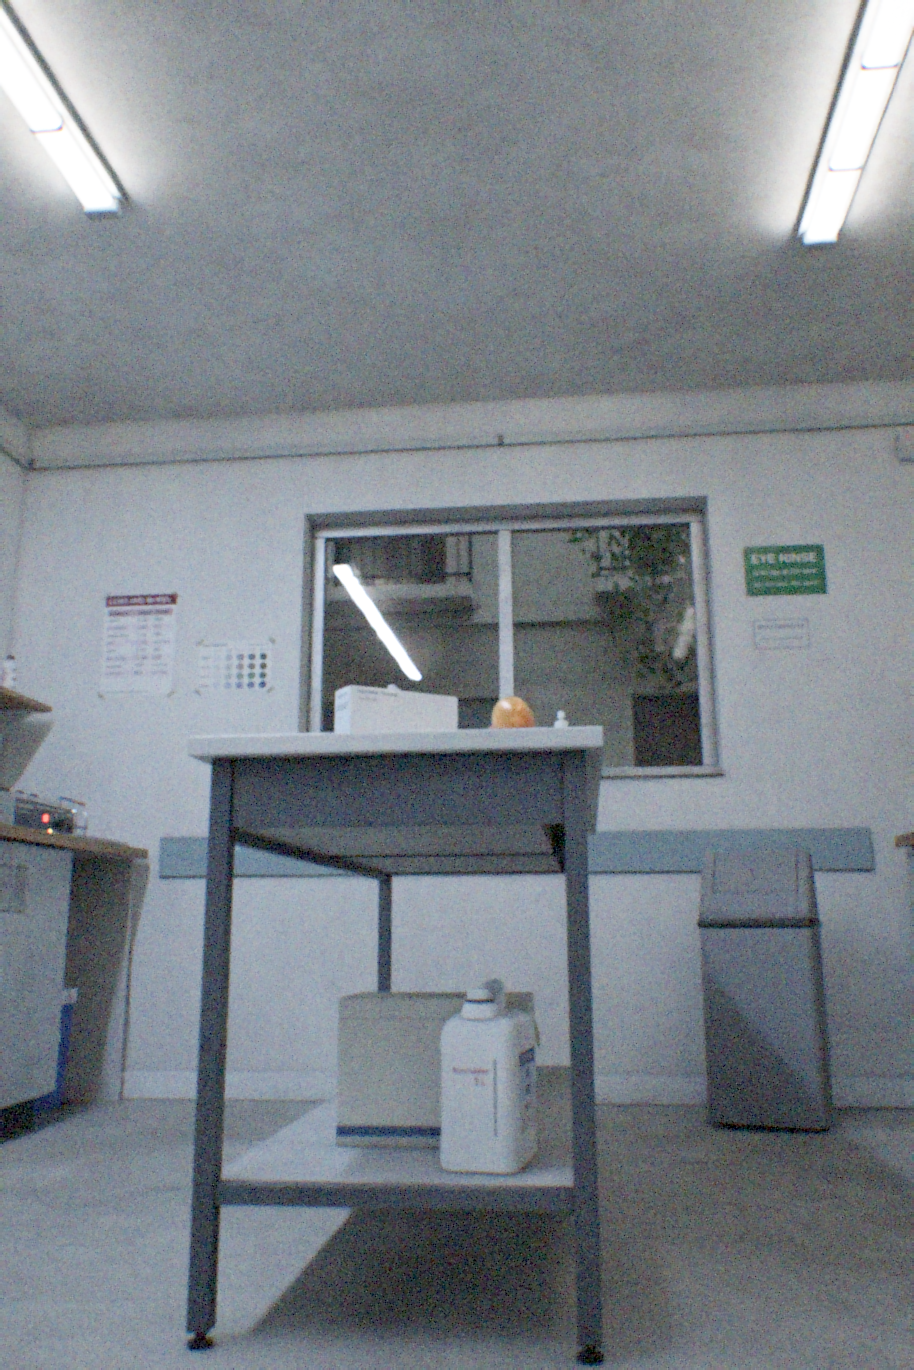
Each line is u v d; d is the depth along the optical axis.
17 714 4.299
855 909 3.945
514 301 3.808
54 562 4.584
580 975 1.670
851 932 3.929
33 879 3.396
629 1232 2.236
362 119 2.949
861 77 2.733
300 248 3.507
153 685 4.417
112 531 4.585
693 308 3.856
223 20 2.626
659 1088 3.873
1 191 3.228
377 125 2.972
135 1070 4.099
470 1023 1.773
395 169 3.144
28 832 3.313
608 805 4.119
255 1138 3.272
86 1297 1.853
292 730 4.315
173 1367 1.553
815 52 2.730
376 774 1.778
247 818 1.786
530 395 4.479
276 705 4.344
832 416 4.352
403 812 1.760
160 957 4.179
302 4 2.582
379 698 2.008
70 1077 4.042
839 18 2.628
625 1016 3.951
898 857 3.967
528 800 1.742
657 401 4.446
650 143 3.045
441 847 2.277
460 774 1.763
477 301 3.807
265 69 2.776
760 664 4.171
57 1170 2.845
